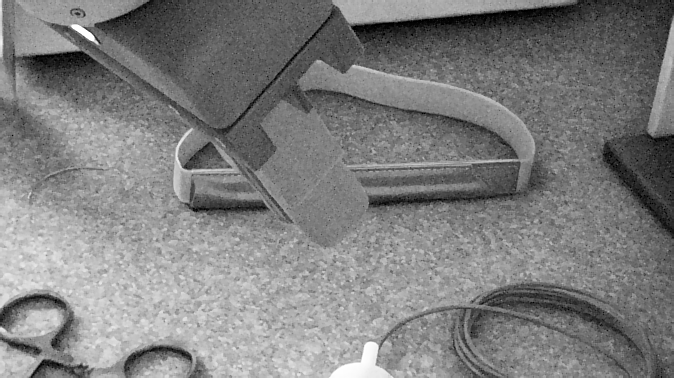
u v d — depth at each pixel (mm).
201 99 454
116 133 905
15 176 866
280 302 804
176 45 451
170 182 874
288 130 542
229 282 813
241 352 773
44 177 865
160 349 770
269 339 782
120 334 776
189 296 802
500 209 881
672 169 908
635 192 905
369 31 1016
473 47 1012
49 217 841
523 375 778
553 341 800
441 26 1028
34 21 928
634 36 1040
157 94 493
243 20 451
